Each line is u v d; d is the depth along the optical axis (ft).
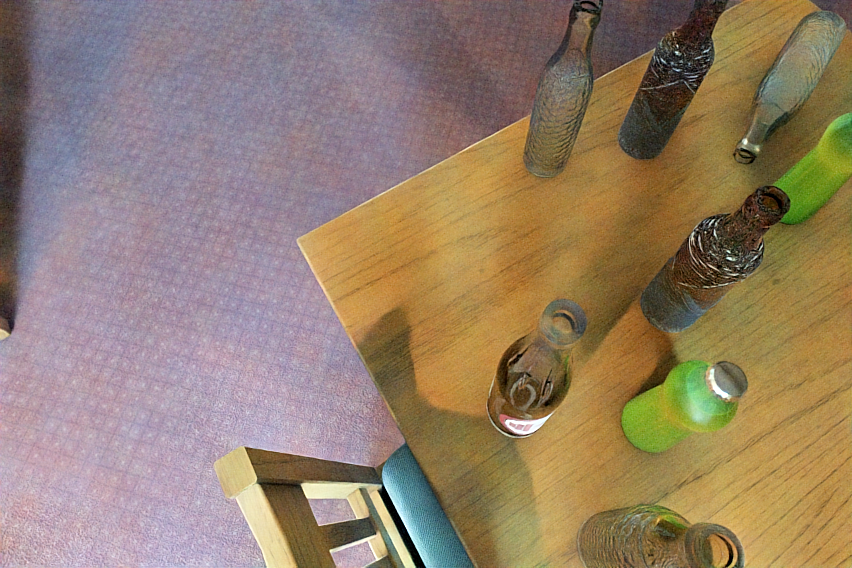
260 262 4.727
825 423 1.668
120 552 3.789
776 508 1.572
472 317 1.846
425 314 1.856
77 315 4.561
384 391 1.748
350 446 4.048
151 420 4.172
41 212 5.010
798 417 1.678
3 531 3.869
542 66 5.608
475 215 2.017
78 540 3.830
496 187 2.067
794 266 1.894
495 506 1.594
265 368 4.321
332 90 5.547
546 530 1.564
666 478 1.614
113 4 6.199
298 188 5.044
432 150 5.188
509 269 1.919
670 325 1.748
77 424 4.175
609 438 1.667
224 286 4.638
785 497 1.583
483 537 1.561
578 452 1.652
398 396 1.739
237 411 4.183
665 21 5.838
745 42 2.351
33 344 4.462
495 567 1.528
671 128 1.946
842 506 1.569
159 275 4.699
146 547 3.798
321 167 5.139
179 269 4.719
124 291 4.643
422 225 2.005
